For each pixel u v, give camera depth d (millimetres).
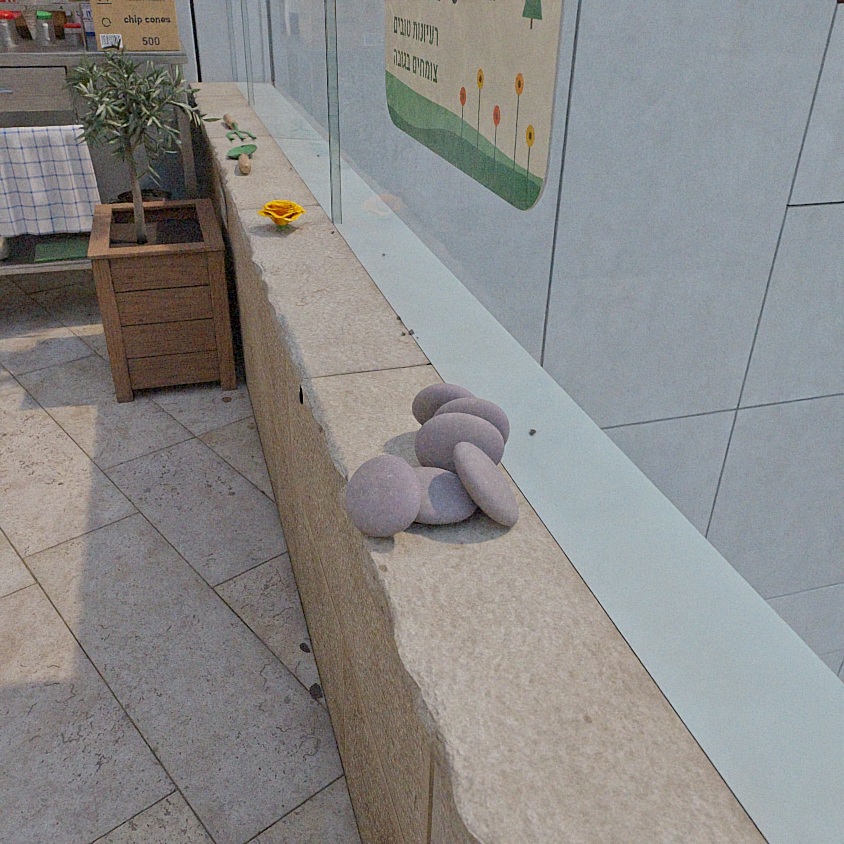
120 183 3243
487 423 781
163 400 2408
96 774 1322
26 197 2532
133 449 2172
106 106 2079
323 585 1281
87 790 1297
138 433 2243
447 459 795
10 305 3006
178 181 3303
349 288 1282
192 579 1733
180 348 2364
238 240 2073
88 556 1791
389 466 734
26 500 1964
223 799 1289
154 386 2397
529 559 720
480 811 508
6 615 1629
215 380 2526
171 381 2405
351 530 800
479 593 681
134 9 2433
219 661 1537
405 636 637
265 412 1944
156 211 2603
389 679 843
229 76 3170
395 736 848
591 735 560
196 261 2255
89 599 1674
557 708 579
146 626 1611
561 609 666
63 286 3184
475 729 562
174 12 2470
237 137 2267
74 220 2603
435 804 714
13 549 1808
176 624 1618
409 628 644
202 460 2133
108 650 1555
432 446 795
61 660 1530
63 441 2198
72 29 2551
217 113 2582
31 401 2385
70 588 1701
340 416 932
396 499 714
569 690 593
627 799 518
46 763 1338
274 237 1498
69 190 2555
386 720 888
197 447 2188
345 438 890
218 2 3037
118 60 2260
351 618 1037
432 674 604
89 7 2750
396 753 861
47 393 2429
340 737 1325
